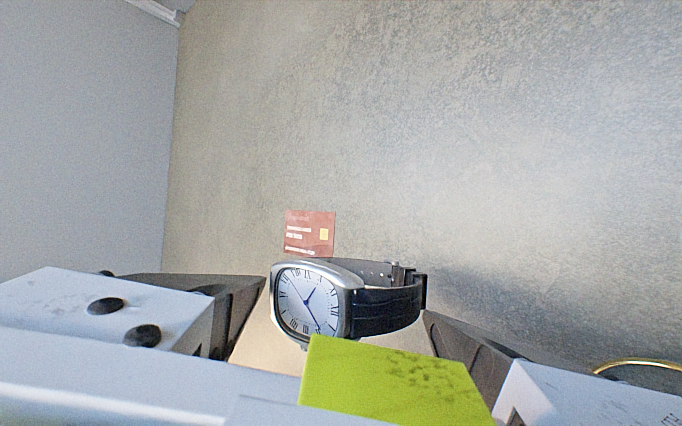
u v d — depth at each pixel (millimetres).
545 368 72
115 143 604
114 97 593
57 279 67
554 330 163
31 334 50
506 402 73
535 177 171
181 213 609
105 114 586
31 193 531
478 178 193
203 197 528
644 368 140
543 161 169
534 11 176
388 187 244
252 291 112
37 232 544
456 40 208
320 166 305
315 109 314
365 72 266
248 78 423
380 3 257
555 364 83
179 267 606
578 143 158
